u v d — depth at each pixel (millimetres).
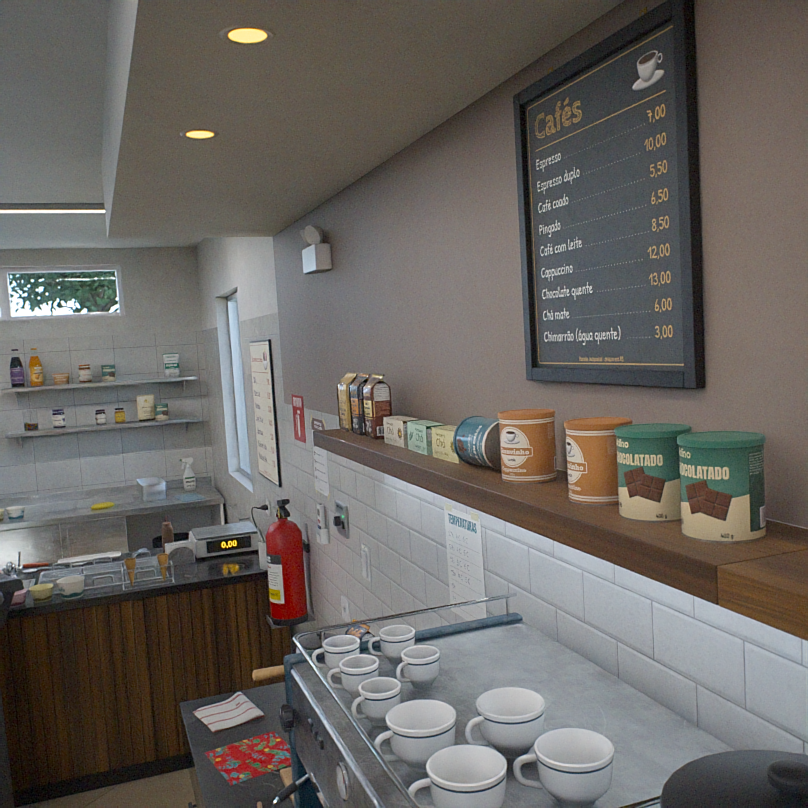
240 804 1849
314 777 1331
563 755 1018
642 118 1232
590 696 1256
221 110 1716
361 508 2784
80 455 6066
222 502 5801
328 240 2884
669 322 1213
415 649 1355
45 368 5951
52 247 5856
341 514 2982
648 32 1199
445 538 2112
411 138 2050
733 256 1094
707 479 970
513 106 1564
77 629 3593
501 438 1445
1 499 5881
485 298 1786
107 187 2952
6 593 2883
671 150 1178
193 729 2230
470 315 1863
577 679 1320
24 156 3211
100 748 3654
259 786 1921
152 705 3734
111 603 3636
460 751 993
